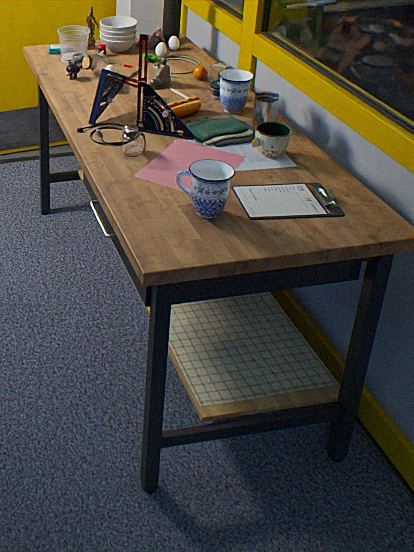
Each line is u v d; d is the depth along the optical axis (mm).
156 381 1867
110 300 2805
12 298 2842
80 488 2074
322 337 2431
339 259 1725
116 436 2230
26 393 2402
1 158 3888
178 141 2231
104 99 2388
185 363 2192
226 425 2003
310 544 1895
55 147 3974
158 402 1901
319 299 2450
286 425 2025
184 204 1911
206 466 2120
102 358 2529
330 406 2045
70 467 2138
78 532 1954
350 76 4673
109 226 2088
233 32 2837
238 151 2157
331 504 1994
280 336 2276
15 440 2234
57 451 2191
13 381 2452
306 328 2511
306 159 2096
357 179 2164
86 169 2126
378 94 4404
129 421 2279
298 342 2249
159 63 2832
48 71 2810
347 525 1937
